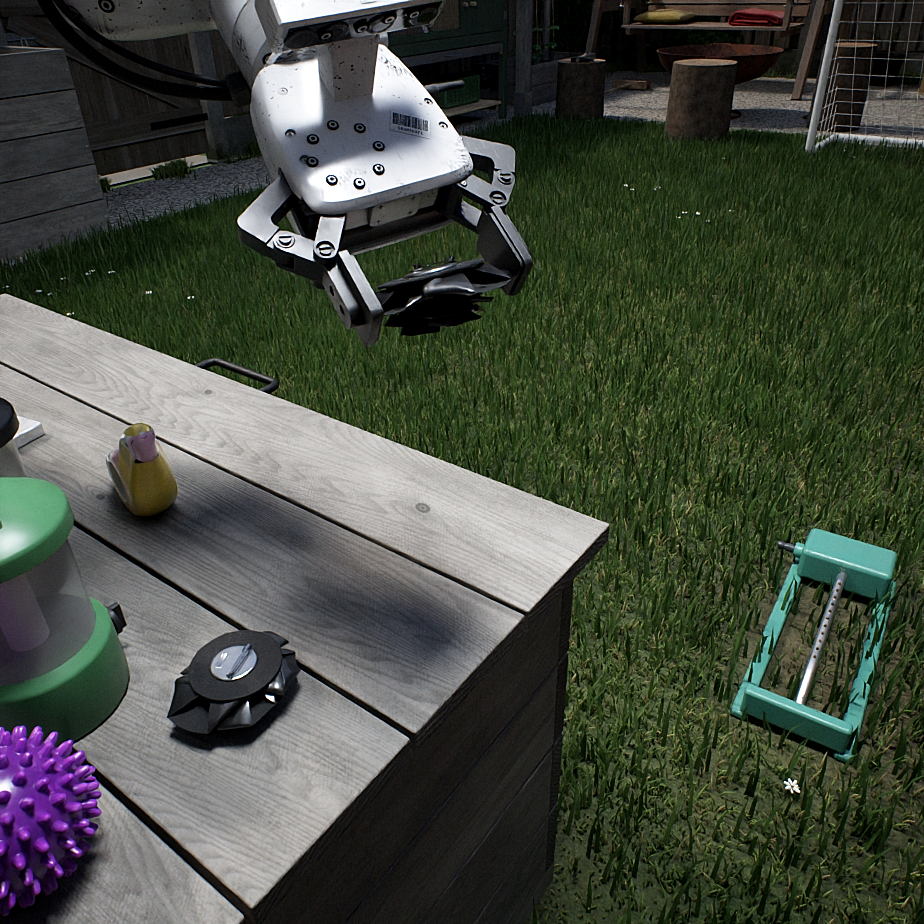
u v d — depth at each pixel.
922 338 2.078
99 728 0.496
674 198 3.349
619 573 1.361
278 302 2.505
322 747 0.479
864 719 1.111
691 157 4.049
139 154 4.137
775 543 1.440
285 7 0.351
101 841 0.431
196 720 0.480
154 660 0.544
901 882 0.915
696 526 1.492
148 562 0.635
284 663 0.505
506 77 5.363
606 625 1.283
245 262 2.860
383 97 0.423
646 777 1.039
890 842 0.957
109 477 0.744
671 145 4.442
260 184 4.008
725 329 2.202
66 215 3.167
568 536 0.648
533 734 0.712
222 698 0.476
